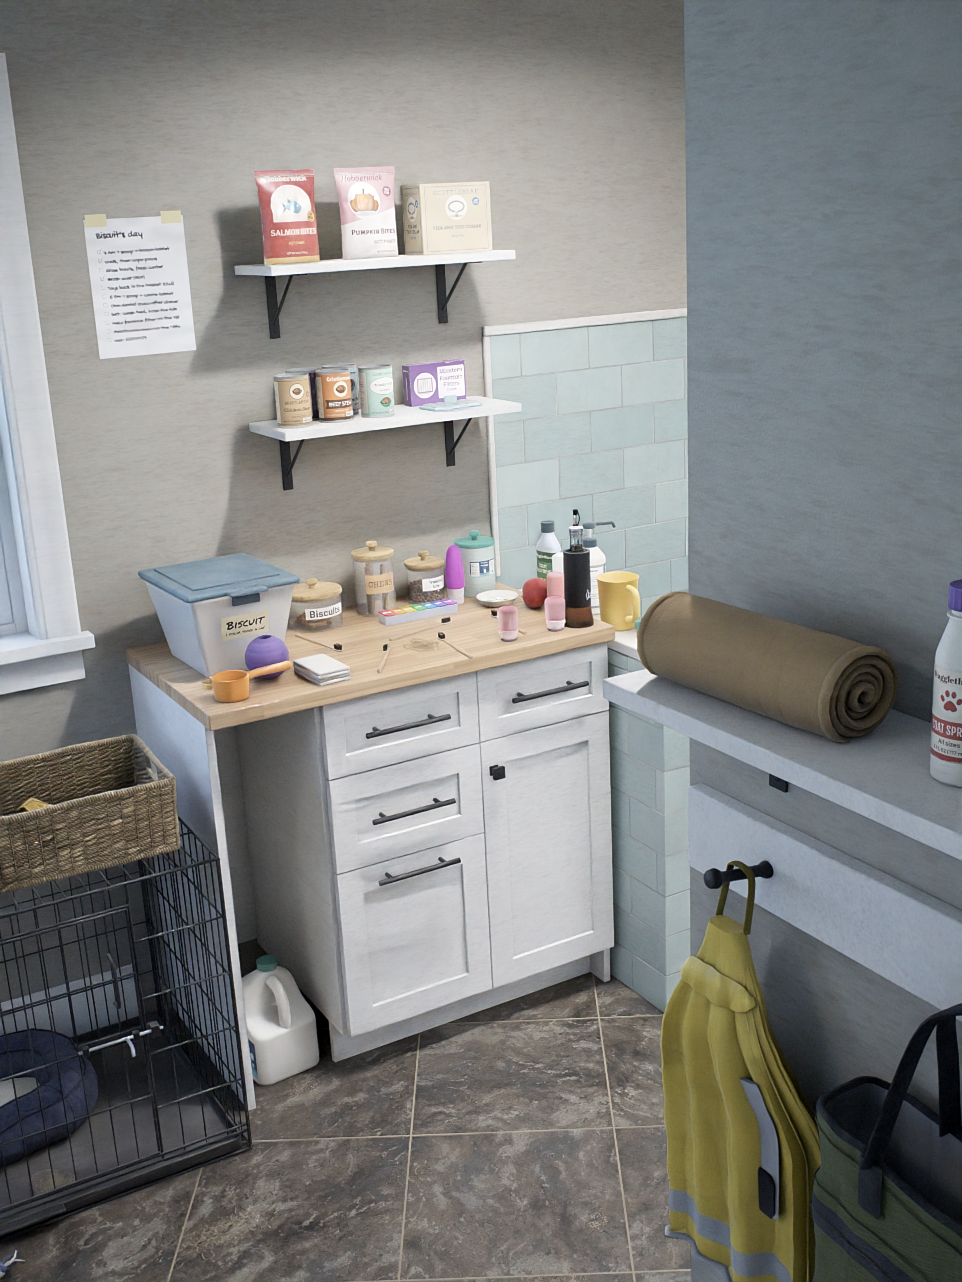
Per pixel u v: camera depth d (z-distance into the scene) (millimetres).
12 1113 2805
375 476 3340
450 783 3026
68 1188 2658
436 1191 2698
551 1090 2992
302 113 3051
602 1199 2653
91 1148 2850
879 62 1091
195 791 2860
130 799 2619
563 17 3312
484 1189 2697
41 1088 2879
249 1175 2768
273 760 3105
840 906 1290
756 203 1241
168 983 3370
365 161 3148
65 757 2837
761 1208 1403
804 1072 1413
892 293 1125
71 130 2821
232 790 3325
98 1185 2737
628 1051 3117
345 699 2812
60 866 2590
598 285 3531
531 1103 2952
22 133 2776
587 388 3573
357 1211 2653
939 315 1088
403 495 3389
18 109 2762
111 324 2947
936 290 1086
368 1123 2912
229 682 2718
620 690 1301
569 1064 3080
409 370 3250
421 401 3284
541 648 3024
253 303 3094
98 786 2879
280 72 3006
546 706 3098
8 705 3024
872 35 1092
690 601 1284
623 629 3206
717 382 1332
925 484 1133
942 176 1060
